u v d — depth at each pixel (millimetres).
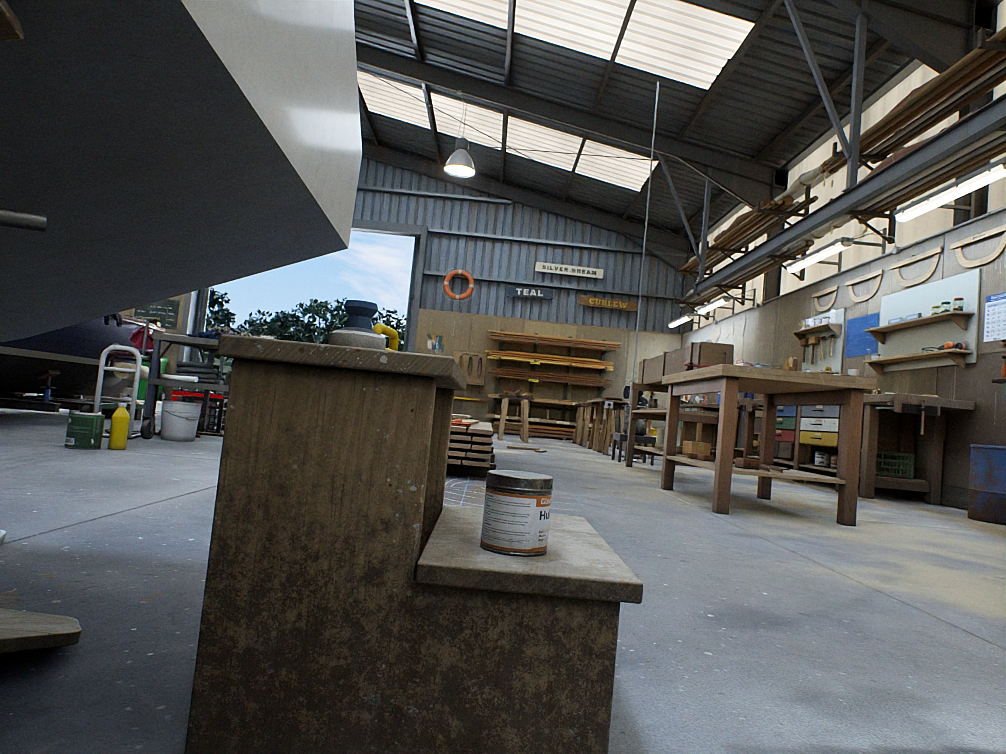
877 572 2240
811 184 8745
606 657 745
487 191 13745
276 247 1419
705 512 3456
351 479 750
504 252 13883
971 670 1302
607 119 9755
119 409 3754
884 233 6831
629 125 9753
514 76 9630
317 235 1418
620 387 13545
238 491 746
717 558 2215
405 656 740
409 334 13934
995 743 977
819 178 8521
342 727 733
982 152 5194
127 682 906
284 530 744
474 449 3898
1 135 748
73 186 910
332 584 742
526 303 13829
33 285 1234
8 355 4311
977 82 5233
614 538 2410
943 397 5612
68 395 6187
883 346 6514
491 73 9738
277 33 881
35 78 670
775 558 2319
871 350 6744
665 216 13349
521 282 13702
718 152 9770
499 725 738
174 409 4635
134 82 722
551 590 729
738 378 3499
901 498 5858
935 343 5750
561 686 742
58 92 702
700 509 3596
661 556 2157
